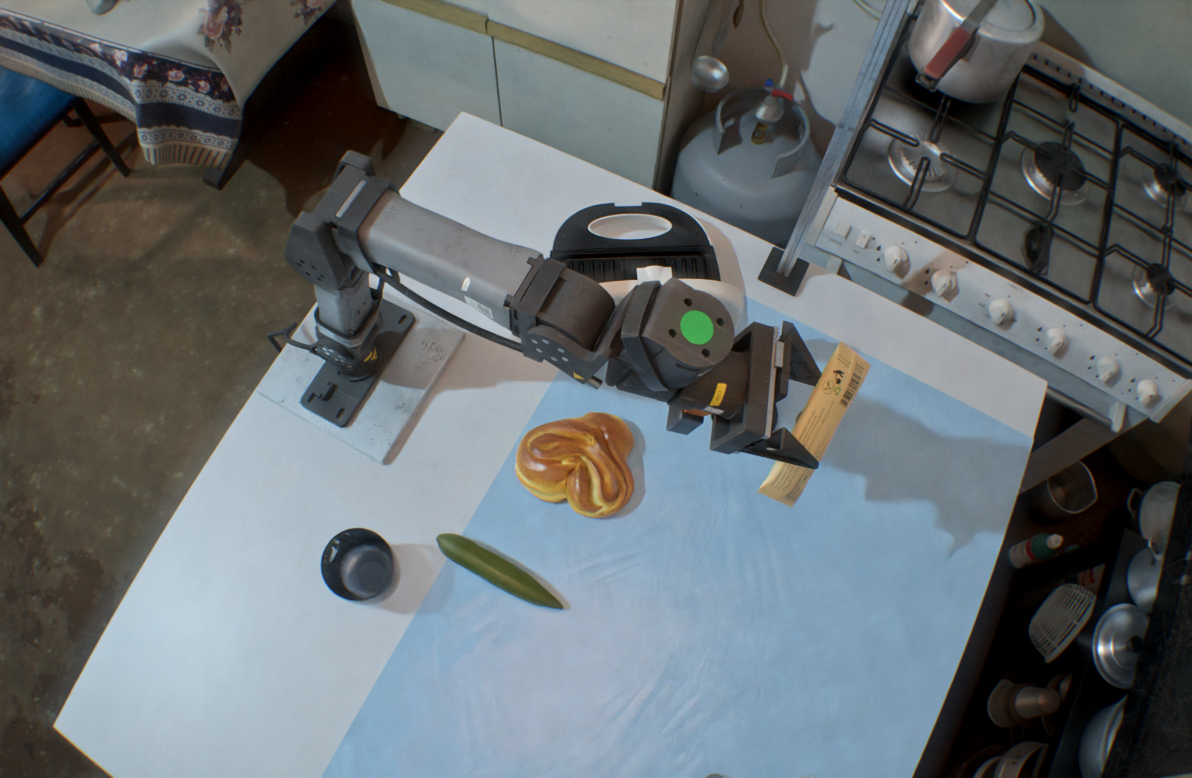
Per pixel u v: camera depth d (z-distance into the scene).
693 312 0.605
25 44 1.645
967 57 1.225
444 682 0.968
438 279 0.670
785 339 0.695
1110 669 1.326
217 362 2.073
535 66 1.824
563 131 1.997
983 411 1.125
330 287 0.758
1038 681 1.740
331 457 1.074
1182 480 1.135
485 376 1.124
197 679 0.953
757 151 1.878
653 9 1.493
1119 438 1.909
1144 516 1.768
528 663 0.981
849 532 1.053
